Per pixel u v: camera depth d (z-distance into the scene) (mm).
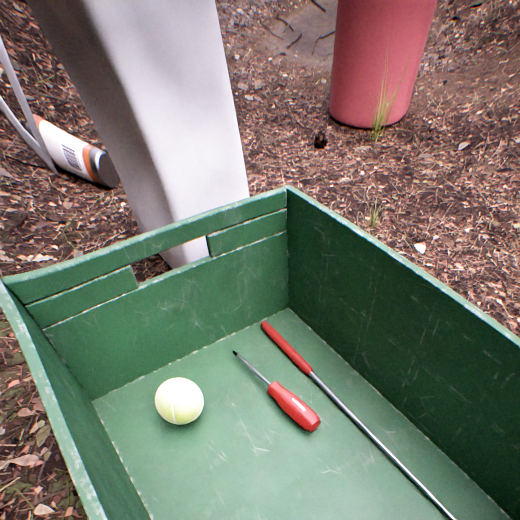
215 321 592
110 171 941
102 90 586
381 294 456
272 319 655
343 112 1195
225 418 537
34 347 329
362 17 1081
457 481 485
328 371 589
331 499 470
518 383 355
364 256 447
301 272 581
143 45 450
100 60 495
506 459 417
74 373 500
